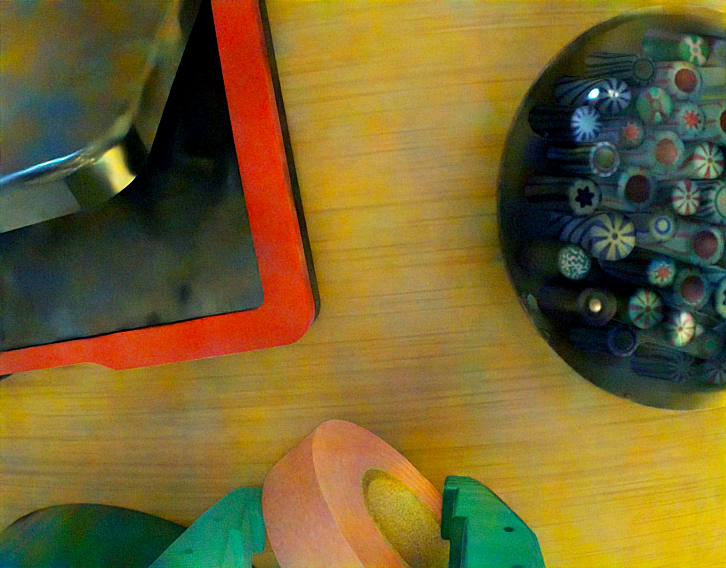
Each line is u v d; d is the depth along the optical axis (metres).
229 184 0.125
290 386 0.143
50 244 0.130
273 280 0.125
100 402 0.149
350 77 0.131
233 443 0.147
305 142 0.134
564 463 0.140
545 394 0.137
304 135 0.134
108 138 0.056
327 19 0.129
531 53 0.126
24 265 0.132
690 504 0.138
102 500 0.154
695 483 0.137
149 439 0.149
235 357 0.143
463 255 0.134
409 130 0.131
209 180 0.124
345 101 0.132
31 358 0.134
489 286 0.135
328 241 0.137
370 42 0.129
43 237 0.130
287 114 0.133
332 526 0.097
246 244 0.126
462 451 0.141
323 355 0.141
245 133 0.121
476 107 0.129
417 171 0.133
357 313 0.139
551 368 0.136
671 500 0.139
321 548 0.096
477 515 0.101
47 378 0.150
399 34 0.128
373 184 0.134
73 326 0.133
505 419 0.139
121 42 0.070
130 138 0.059
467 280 0.135
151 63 0.065
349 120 0.132
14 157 0.058
